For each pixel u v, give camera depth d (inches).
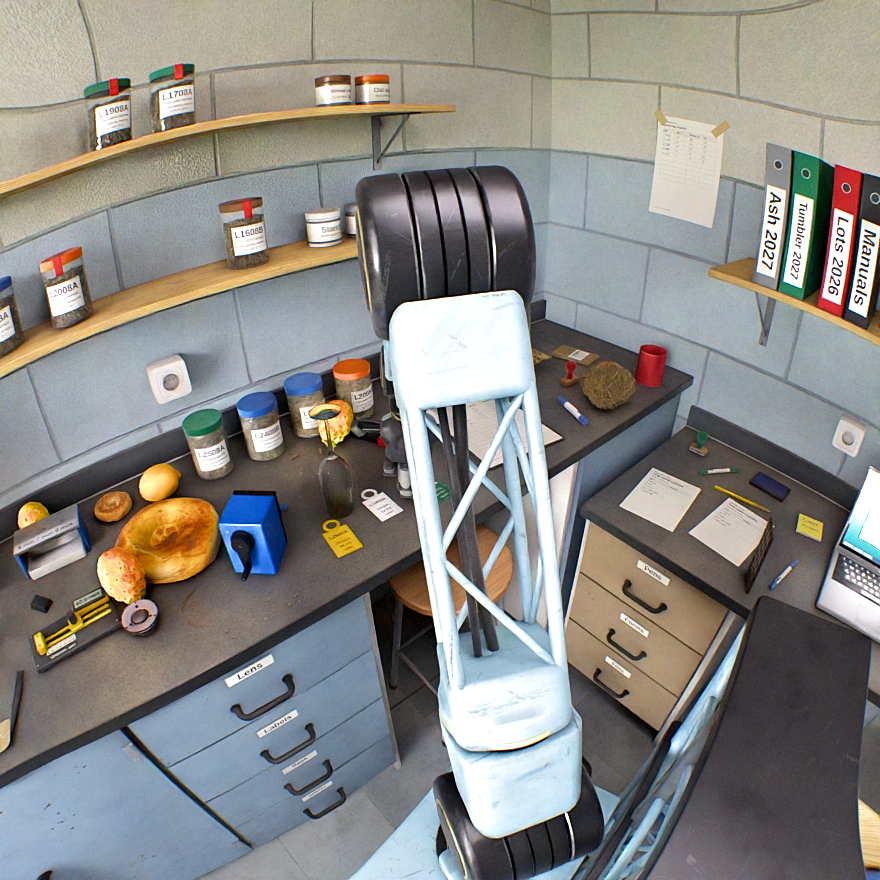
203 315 42.67
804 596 38.11
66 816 24.25
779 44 32.54
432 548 13.05
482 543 52.24
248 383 48.61
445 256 12.00
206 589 32.93
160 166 34.05
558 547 56.33
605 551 50.53
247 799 37.39
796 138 36.55
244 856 43.96
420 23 41.44
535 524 58.02
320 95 35.97
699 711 15.83
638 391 55.22
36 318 32.15
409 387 12.62
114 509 37.96
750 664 11.25
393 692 63.97
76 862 26.26
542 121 57.84
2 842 21.66
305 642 33.97
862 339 40.15
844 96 30.68
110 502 38.98
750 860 7.03
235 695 31.49
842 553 40.88
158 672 27.18
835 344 43.05
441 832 19.76
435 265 12.02
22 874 23.54
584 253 64.16
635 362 61.45
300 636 33.39
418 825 20.11
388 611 75.14
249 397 44.18
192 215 37.98
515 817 14.26
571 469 50.38
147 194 34.49
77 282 29.19
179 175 35.55
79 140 27.94
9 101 23.33
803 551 42.57
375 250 11.67
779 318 47.41
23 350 27.59
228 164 37.89
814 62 31.17
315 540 37.04
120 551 29.97
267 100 37.05
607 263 62.11
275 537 34.10
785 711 9.91
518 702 13.68
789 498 49.12
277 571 34.28
